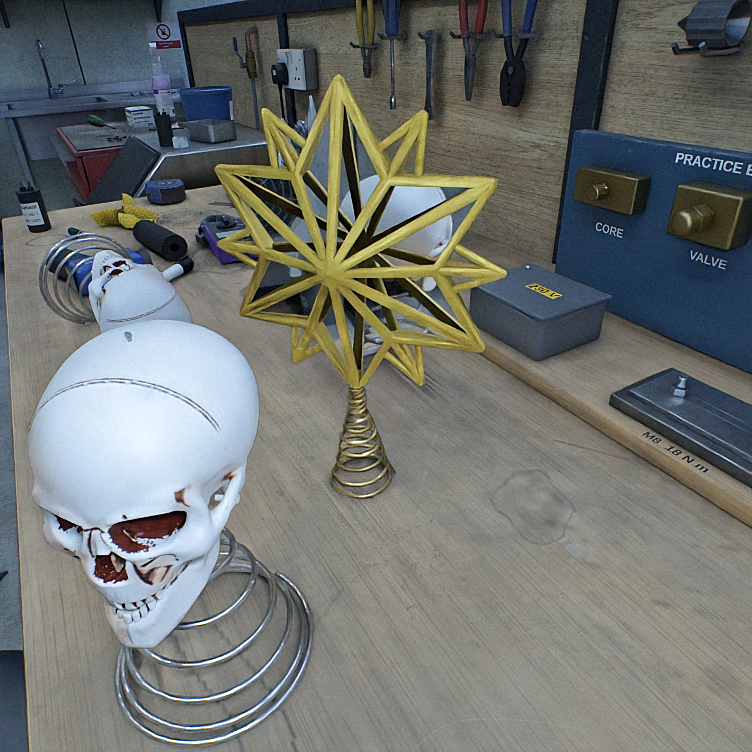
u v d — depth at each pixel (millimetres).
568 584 356
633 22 671
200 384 223
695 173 512
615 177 562
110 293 547
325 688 306
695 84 630
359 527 403
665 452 434
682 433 434
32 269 882
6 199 3563
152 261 894
